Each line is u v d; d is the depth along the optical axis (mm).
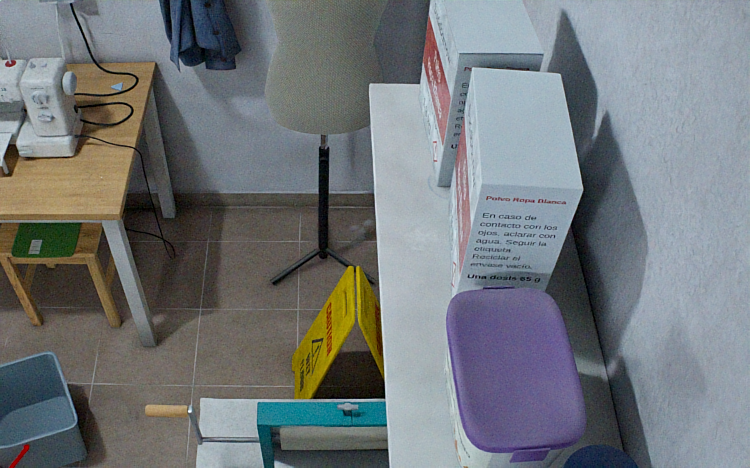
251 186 3133
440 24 1023
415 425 875
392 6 2494
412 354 934
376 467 1885
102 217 2190
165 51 2591
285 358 2773
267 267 3023
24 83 2094
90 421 2567
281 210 3210
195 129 2879
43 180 2248
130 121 2423
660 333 781
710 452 661
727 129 641
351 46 2159
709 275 677
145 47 2572
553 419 762
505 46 939
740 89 616
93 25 2486
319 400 2101
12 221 2230
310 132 2375
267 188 3146
